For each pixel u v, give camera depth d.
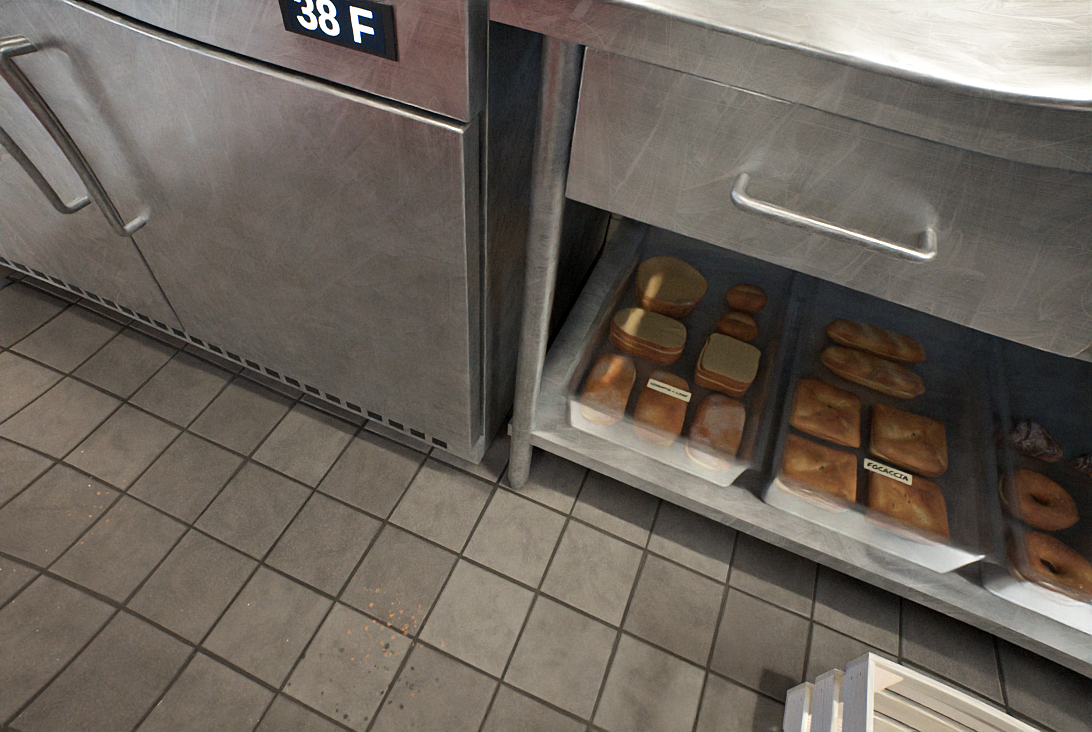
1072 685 1.043
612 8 0.429
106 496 1.095
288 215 0.741
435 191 0.615
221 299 0.969
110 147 0.787
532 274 0.711
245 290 0.917
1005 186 0.423
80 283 1.154
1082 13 0.439
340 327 0.885
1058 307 0.470
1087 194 0.412
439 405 0.938
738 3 0.429
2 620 0.964
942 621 1.080
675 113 0.478
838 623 1.062
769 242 0.528
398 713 0.920
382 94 0.562
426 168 0.598
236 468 1.152
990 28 0.429
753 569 1.112
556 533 1.124
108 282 1.099
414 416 0.999
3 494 1.085
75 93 0.735
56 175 0.894
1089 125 0.377
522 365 0.852
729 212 0.522
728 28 0.406
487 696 0.945
